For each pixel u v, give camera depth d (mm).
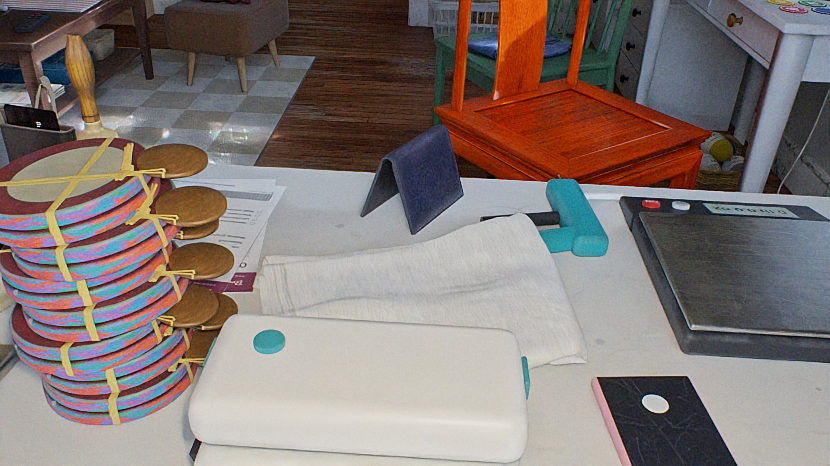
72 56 704
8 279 433
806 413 512
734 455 476
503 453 369
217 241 681
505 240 637
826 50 1525
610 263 675
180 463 455
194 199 436
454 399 374
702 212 719
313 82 3293
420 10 4153
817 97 2377
